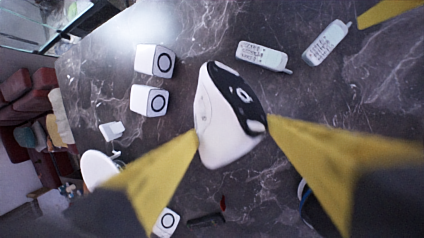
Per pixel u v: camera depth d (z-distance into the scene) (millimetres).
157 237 520
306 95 301
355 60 258
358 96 269
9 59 953
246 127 84
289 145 64
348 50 259
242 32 313
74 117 516
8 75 1173
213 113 103
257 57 294
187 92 371
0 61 950
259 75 320
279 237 380
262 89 324
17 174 1706
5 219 1525
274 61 287
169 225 402
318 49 259
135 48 388
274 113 326
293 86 305
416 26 218
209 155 105
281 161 341
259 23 300
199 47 343
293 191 345
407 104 240
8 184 1615
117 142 469
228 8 310
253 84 327
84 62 451
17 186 1682
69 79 488
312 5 263
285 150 71
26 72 856
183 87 372
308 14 269
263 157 351
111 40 405
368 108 266
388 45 233
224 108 97
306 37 280
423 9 213
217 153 98
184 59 358
